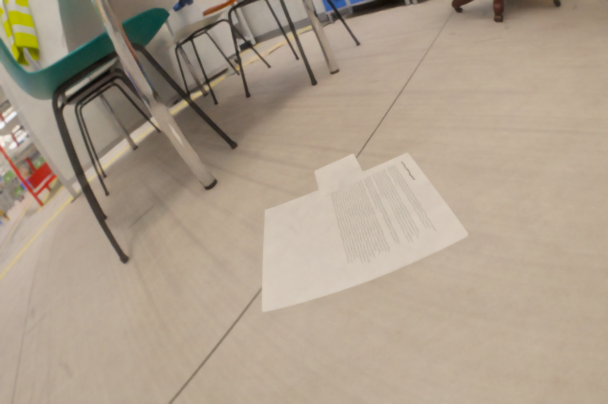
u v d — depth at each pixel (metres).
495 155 0.382
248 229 0.445
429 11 1.543
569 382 0.103
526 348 0.154
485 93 0.540
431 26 1.191
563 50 0.566
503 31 0.831
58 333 0.275
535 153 0.347
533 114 0.420
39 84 0.340
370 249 0.330
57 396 0.141
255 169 0.620
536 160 0.336
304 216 0.428
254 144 0.744
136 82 0.458
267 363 0.227
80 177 0.408
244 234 0.436
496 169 0.358
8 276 0.572
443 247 0.292
